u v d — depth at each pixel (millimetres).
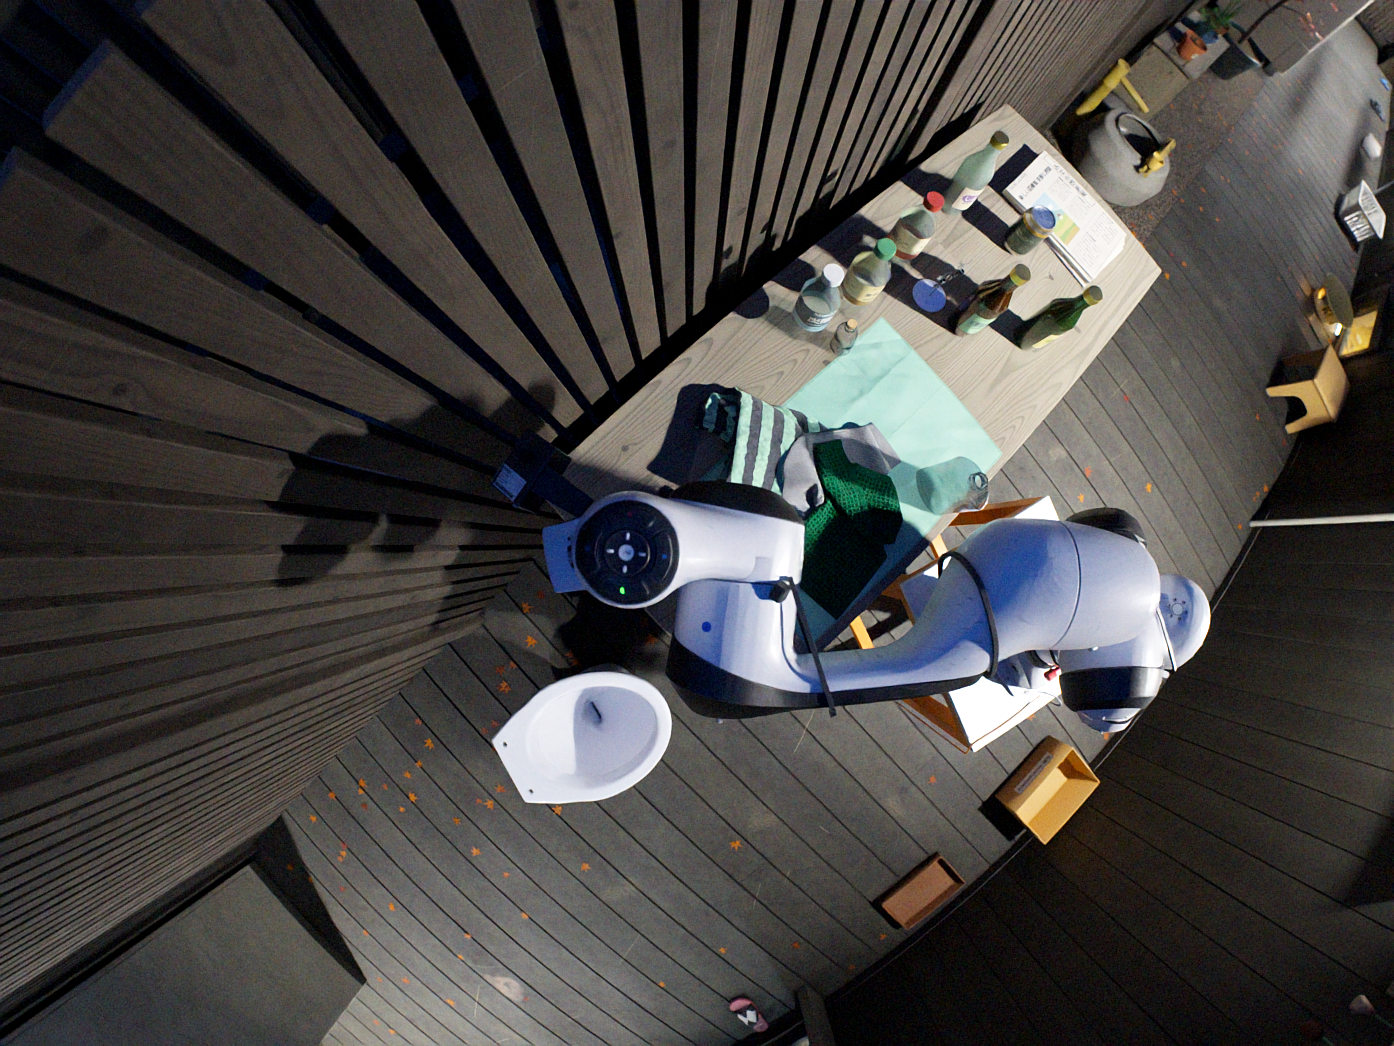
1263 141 1922
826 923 1791
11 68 469
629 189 496
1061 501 1843
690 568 367
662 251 670
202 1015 1052
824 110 624
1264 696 1277
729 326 952
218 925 1399
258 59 158
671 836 1804
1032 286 956
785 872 1798
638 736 1576
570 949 1787
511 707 1821
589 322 704
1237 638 1560
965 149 967
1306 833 828
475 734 1817
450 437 657
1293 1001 536
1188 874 1084
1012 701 1001
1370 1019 319
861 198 1072
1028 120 1561
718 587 397
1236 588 1728
